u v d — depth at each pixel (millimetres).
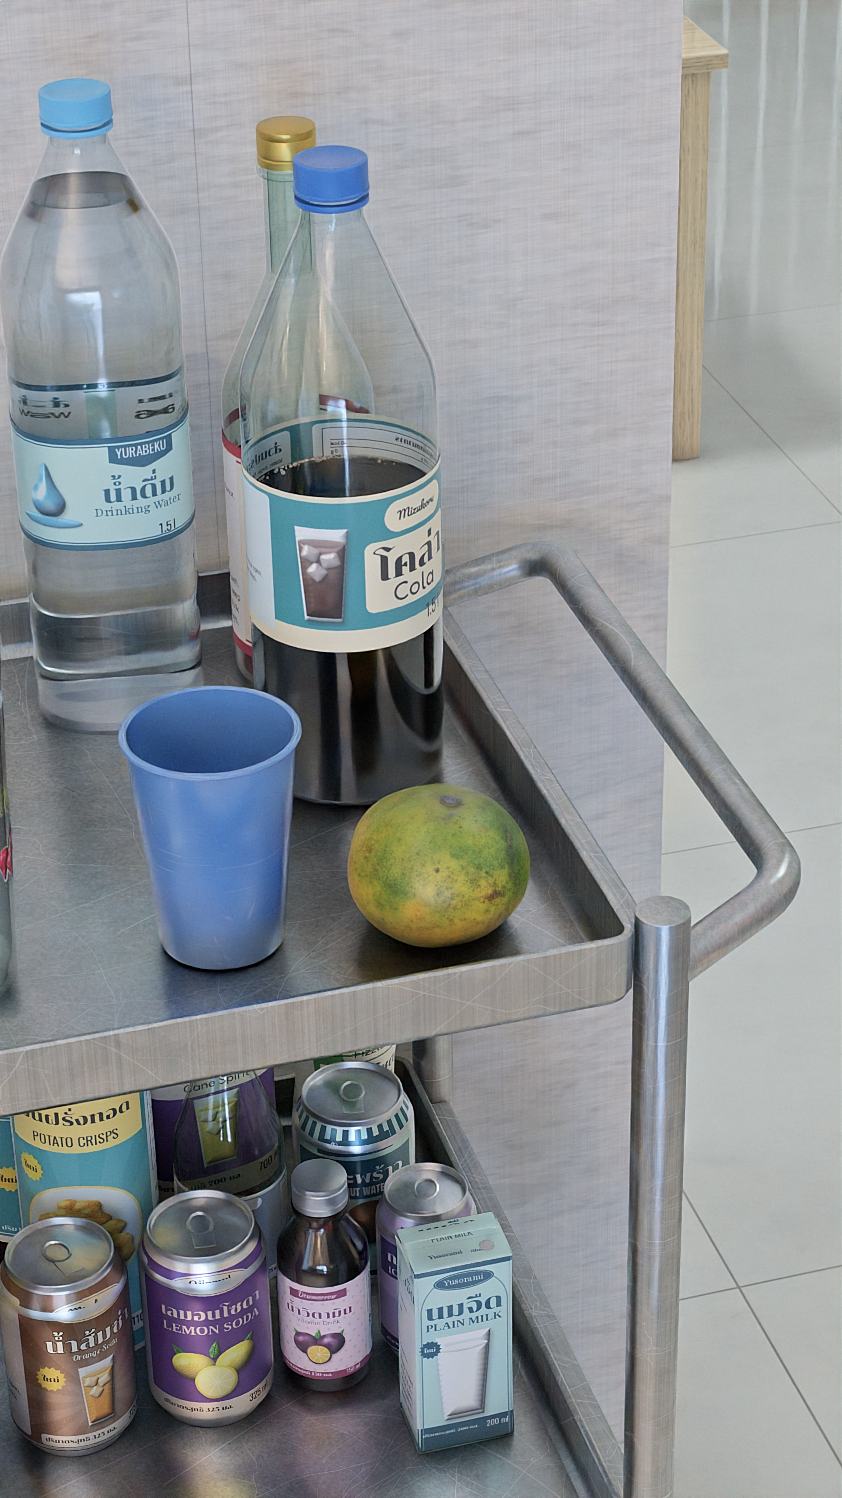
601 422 1679
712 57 3371
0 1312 1535
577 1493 1538
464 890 1328
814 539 3446
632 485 1704
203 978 1345
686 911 1322
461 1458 1561
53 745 1522
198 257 1565
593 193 1609
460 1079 1877
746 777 3003
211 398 1606
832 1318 2319
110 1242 1536
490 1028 1864
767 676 3177
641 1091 1361
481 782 1484
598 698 1768
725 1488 2167
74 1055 1261
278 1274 1581
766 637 3250
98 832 1451
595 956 1312
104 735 1530
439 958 1355
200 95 1523
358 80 1542
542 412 1665
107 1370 1539
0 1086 1258
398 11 1530
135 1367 1571
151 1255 1538
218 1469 1558
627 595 1738
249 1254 1539
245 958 1347
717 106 4729
